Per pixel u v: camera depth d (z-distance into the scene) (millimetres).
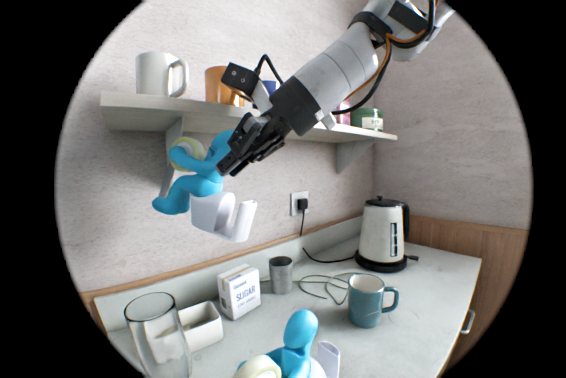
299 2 700
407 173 990
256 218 650
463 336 806
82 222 364
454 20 725
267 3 613
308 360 248
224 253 587
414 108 930
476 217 782
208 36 506
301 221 784
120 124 347
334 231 880
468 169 792
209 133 529
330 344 319
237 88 285
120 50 379
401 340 378
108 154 392
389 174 1059
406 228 759
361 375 311
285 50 677
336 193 917
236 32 556
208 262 546
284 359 241
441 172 874
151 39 419
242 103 428
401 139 994
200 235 538
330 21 819
